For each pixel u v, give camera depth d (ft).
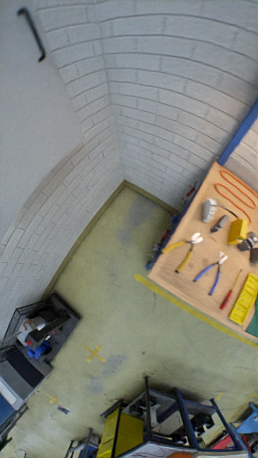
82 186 2.927
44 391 2.849
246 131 1.006
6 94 0.384
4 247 1.685
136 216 4.667
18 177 0.989
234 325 1.204
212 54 0.516
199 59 0.631
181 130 1.761
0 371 1.624
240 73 0.549
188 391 3.033
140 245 4.435
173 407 2.446
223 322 1.225
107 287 4.130
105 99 1.667
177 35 0.454
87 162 2.550
